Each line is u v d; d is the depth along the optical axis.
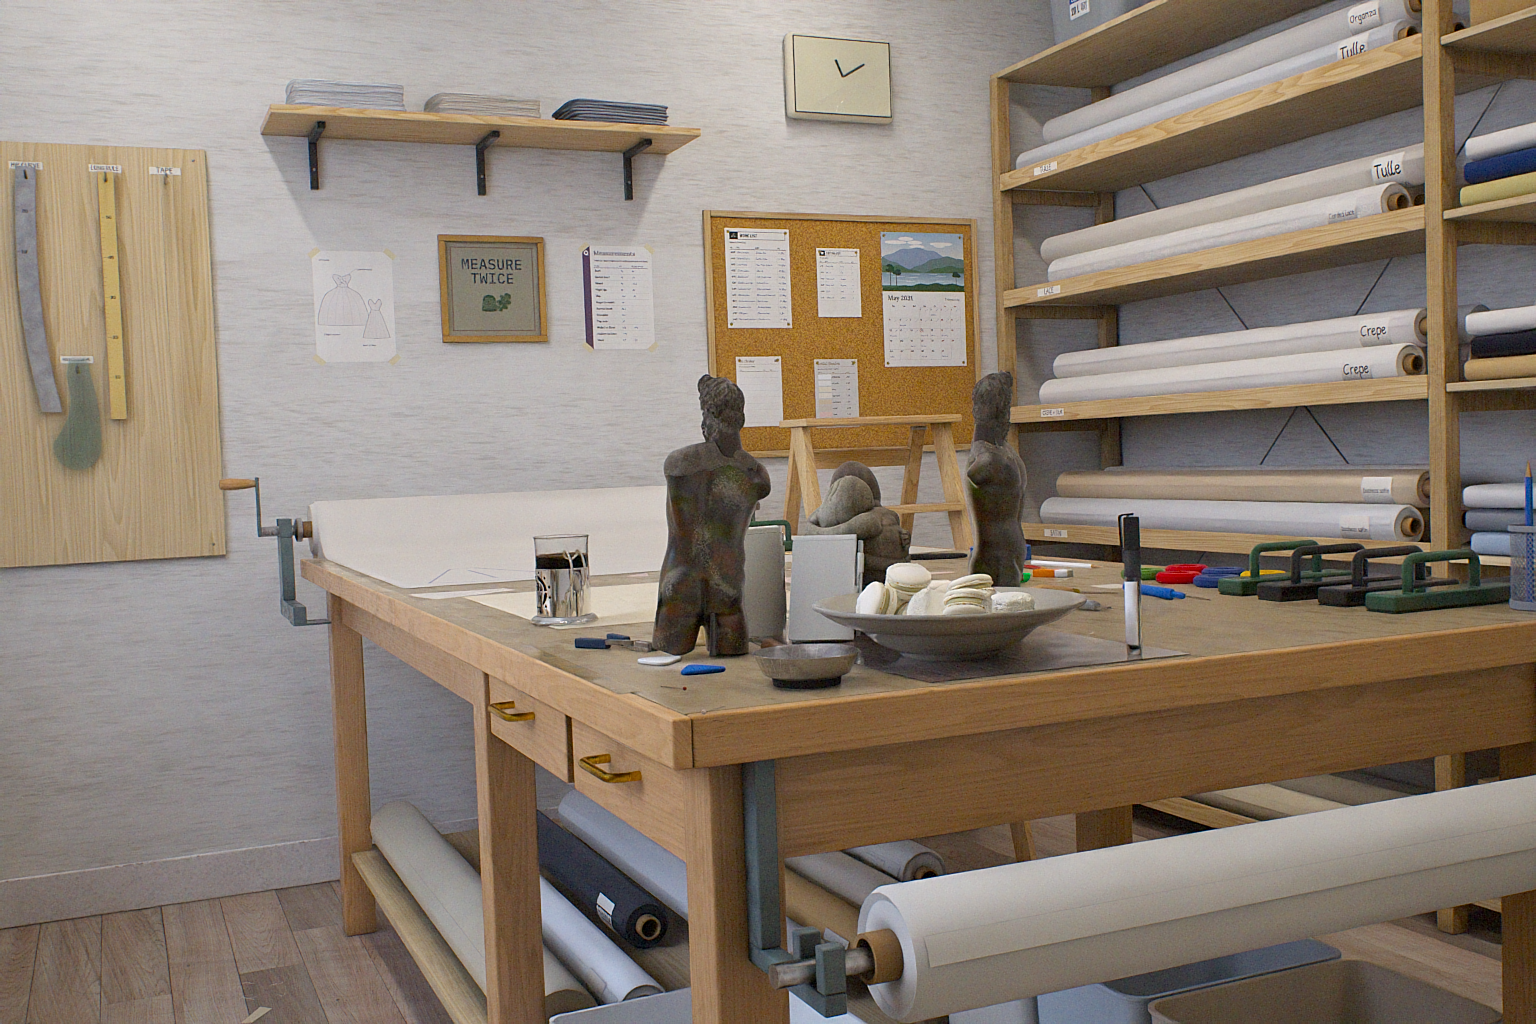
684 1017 2.170
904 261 4.697
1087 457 5.011
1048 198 4.854
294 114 3.715
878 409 4.675
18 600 3.729
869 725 1.298
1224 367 3.914
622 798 1.548
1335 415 4.129
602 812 3.419
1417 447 3.876
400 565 3.222
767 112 4.510
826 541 1.709
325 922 3.679
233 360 3.917
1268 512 3.786
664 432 4.404
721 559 1.582
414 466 4.114
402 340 4.092
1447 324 3.227
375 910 3.763
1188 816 4.082
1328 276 4.126
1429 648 1.562
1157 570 2.272
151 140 3.824
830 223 4.591
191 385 3.861
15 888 3.731
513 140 4.109
